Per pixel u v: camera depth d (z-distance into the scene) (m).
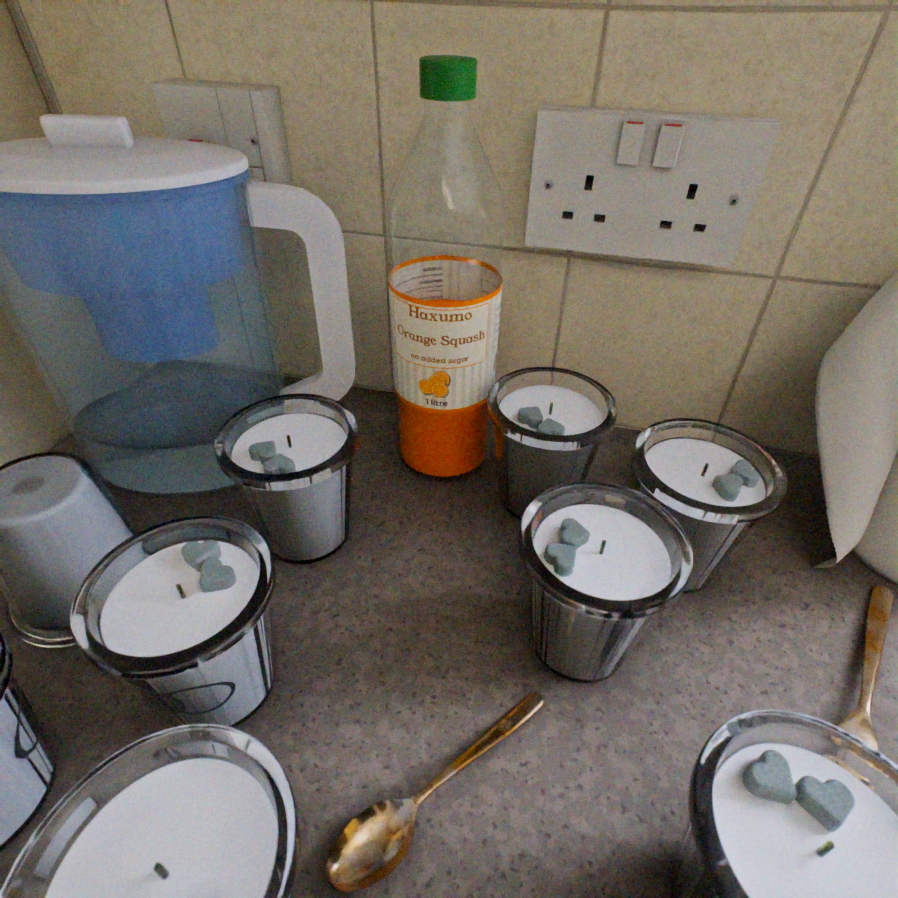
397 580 0.393
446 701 0.329
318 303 0.404
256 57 0.412
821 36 0.338
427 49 0.385
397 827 0.276
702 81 0.362
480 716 0.323
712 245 0.393
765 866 0.202
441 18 0.372
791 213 0.395
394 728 0.316
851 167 0.372
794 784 0.221
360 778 0.296
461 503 0.452
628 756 0.308
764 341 0.454
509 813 0.286
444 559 0.409
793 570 0.408
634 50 0.360
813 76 0.349
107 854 0.200
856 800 0.219
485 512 0.445
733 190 0.370
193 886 0.194
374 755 0.305
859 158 0.369
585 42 0.363
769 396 0.482
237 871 0.197
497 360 0.521
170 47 0.421
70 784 0.292
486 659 0.350
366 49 0.393
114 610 0.274
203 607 0.277
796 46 0.343
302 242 0.493
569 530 0.310
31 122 0.457
